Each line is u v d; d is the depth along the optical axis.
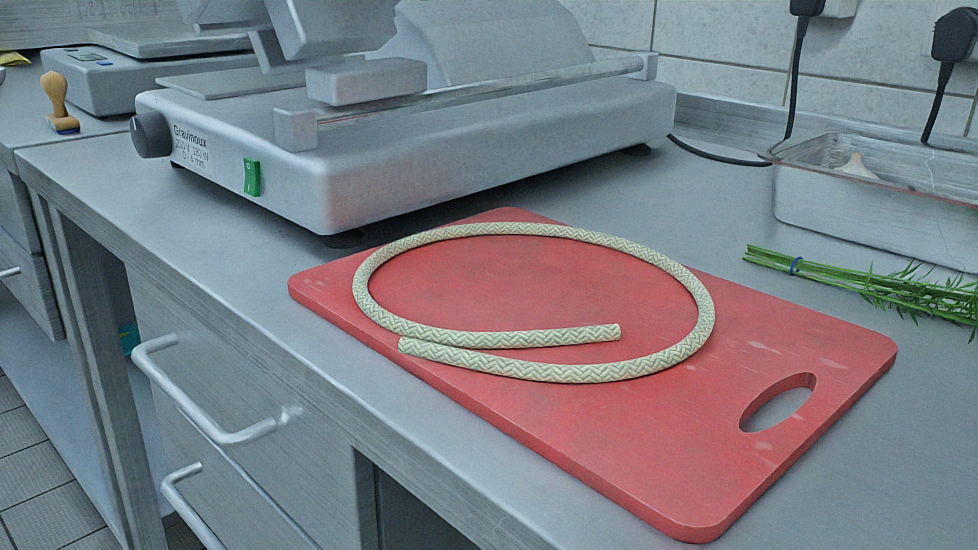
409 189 0.640
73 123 0.973
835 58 0.844
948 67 0.714
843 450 0.390
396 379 0.447
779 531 0.336
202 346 0.634
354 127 0.672
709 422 0.393
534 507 0.348
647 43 1.015
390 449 0.414
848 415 0.419
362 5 0.643
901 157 0.733
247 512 0.676
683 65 0.985
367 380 0.446
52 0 1.519
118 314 1.190
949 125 0.781
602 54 1.074
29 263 1.094
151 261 0.630
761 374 0.437
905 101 0.804
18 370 1.726
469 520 0.375
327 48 0.635
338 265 0.572
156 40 1.075
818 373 0.438
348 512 0.511
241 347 0.535
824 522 0.342
